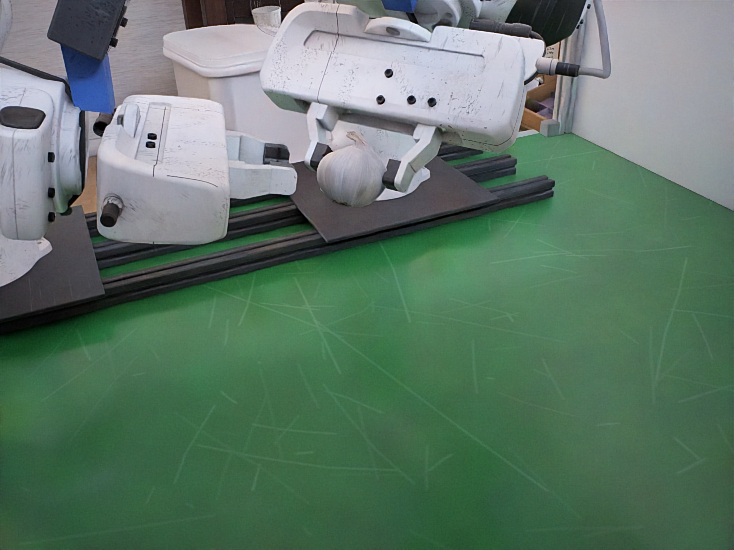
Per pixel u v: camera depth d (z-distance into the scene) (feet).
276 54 1.760
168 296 3.168
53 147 1.374
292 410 2.511
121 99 11.810
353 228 3.415
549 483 2.197
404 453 2.321
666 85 3.915
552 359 2.712
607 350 2.749
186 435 2.420
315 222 3.480
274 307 3.069
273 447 2.361
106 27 1.322
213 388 2.625
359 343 2.833
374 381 2.632
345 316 2.996
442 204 3.609
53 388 2.651
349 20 1.695
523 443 2.344
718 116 3.655
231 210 3.889
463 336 2.853
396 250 3.461
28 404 2.579
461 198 3.662
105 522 2.119
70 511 2.158
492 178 4.130
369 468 2.270
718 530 2.032
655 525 2.053
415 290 3.151
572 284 3.156
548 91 6.952
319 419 2.468
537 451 2.312
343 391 2.590
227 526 2.094
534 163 4.321
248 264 3.307
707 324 2.874
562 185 4.041
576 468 2.245
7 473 2.296
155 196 1.272
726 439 2.333
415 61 1.640
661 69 3.919
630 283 3.150
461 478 2.224
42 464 2.326
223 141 1.538
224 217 1.322
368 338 2.859
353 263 3.367
